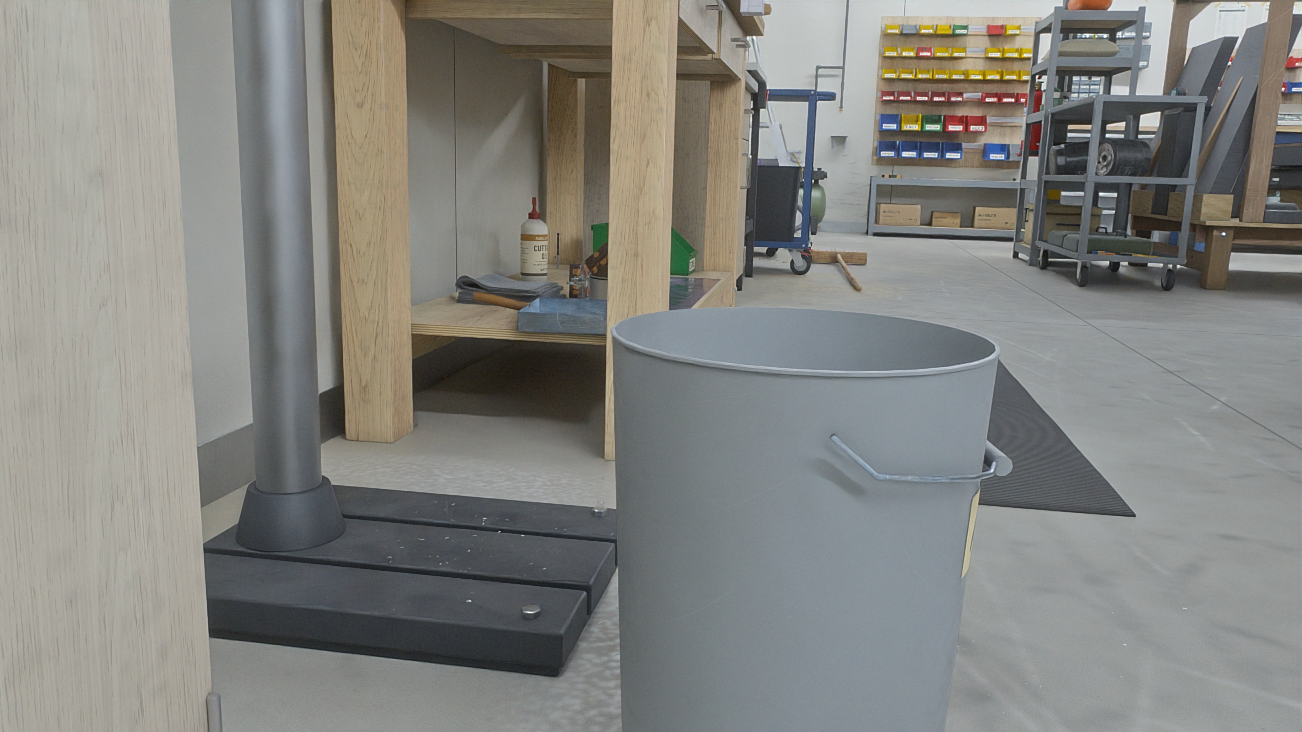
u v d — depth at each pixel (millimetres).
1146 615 1140
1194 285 4840
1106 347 2965
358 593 1020
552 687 945
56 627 431
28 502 411
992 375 701
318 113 1654
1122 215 5380
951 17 7838
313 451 1149
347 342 1717
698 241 3110
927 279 4755
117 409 460
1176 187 5085
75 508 438
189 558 520
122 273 458
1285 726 914
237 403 1473
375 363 1715
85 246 434
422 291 2126
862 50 8014
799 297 3932
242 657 984
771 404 633
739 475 650
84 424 440
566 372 2381
